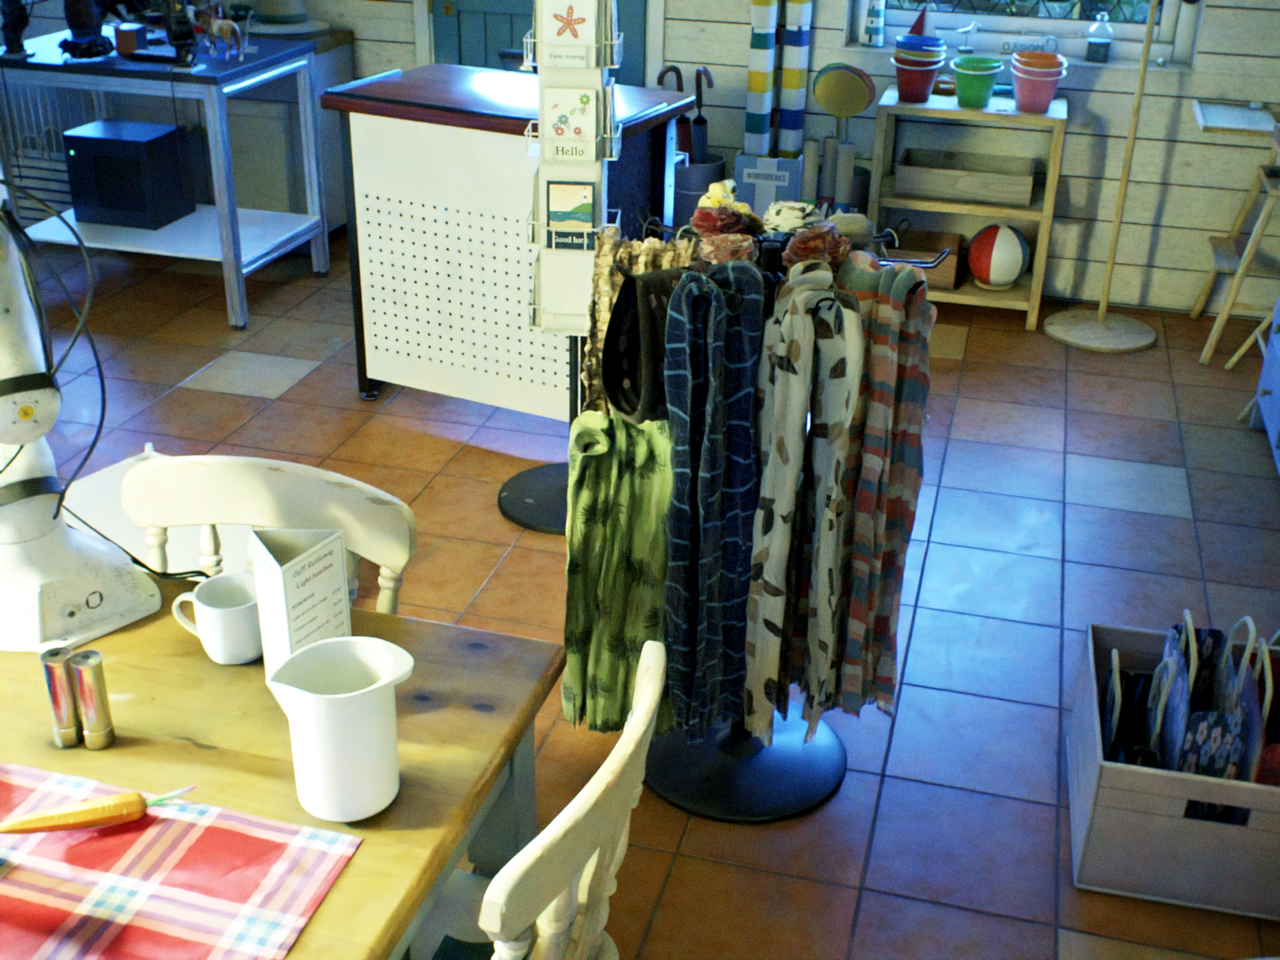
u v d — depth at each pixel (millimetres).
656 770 2808
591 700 2694
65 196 5795
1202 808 2556
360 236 4198
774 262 2431
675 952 2408
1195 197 5151
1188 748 2504
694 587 2494
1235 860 2469
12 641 1790
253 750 1626
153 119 5593
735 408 2307
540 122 3364
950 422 4394
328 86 5564
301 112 5222
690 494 2390
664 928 2457
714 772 2796
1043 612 3408
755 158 5239
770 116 5305
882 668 2631
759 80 5144
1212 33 4914
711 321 2194
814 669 2483
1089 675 2725
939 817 2733
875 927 2470
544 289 3541
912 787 2812
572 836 1378
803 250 2281
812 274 2207
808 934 2451
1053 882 2579
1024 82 4810
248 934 1371
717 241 2318
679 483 2341
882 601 2606
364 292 4272
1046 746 2939
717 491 2312
